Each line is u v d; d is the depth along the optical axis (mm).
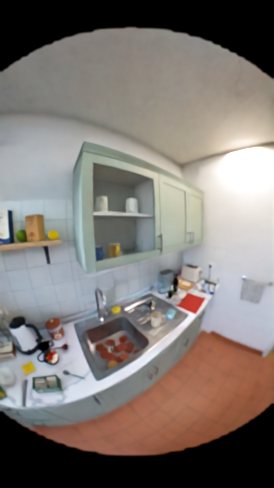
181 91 389
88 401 298
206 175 1249
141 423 302
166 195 875
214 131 708
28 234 511
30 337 442
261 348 646
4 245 400
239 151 837
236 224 1056
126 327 856
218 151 1000
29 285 601
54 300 706
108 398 372
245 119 426
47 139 552
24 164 505
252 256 929
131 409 464
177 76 276
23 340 396
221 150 965
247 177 857
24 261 580
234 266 1103
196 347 1140
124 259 683
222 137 753
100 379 356
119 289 1046
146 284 1257
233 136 684
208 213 1323
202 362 896
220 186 1136
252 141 631
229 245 1146
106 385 328
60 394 227
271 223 735
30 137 476
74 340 593
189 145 1009
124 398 480
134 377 482
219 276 1257
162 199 837
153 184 775
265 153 608
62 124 580
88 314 857
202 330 1412
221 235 1218
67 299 766
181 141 962
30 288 604
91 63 181
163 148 1124
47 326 556
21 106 301
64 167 670
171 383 723
